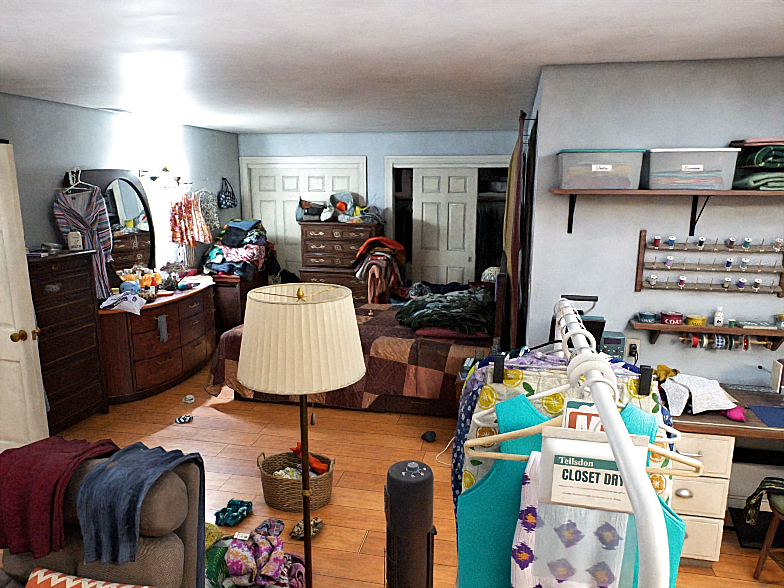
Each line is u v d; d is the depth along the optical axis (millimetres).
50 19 2157
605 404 740
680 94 2865
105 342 4556
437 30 2294
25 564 1620
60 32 2345
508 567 1157
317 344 1495
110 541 1519
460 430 1330
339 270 6817
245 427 4274
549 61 2874
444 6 1980
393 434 4164
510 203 4410
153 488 1540
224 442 4027
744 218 2915
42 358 3865
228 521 3033
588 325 2836
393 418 4446
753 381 3060
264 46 2576
